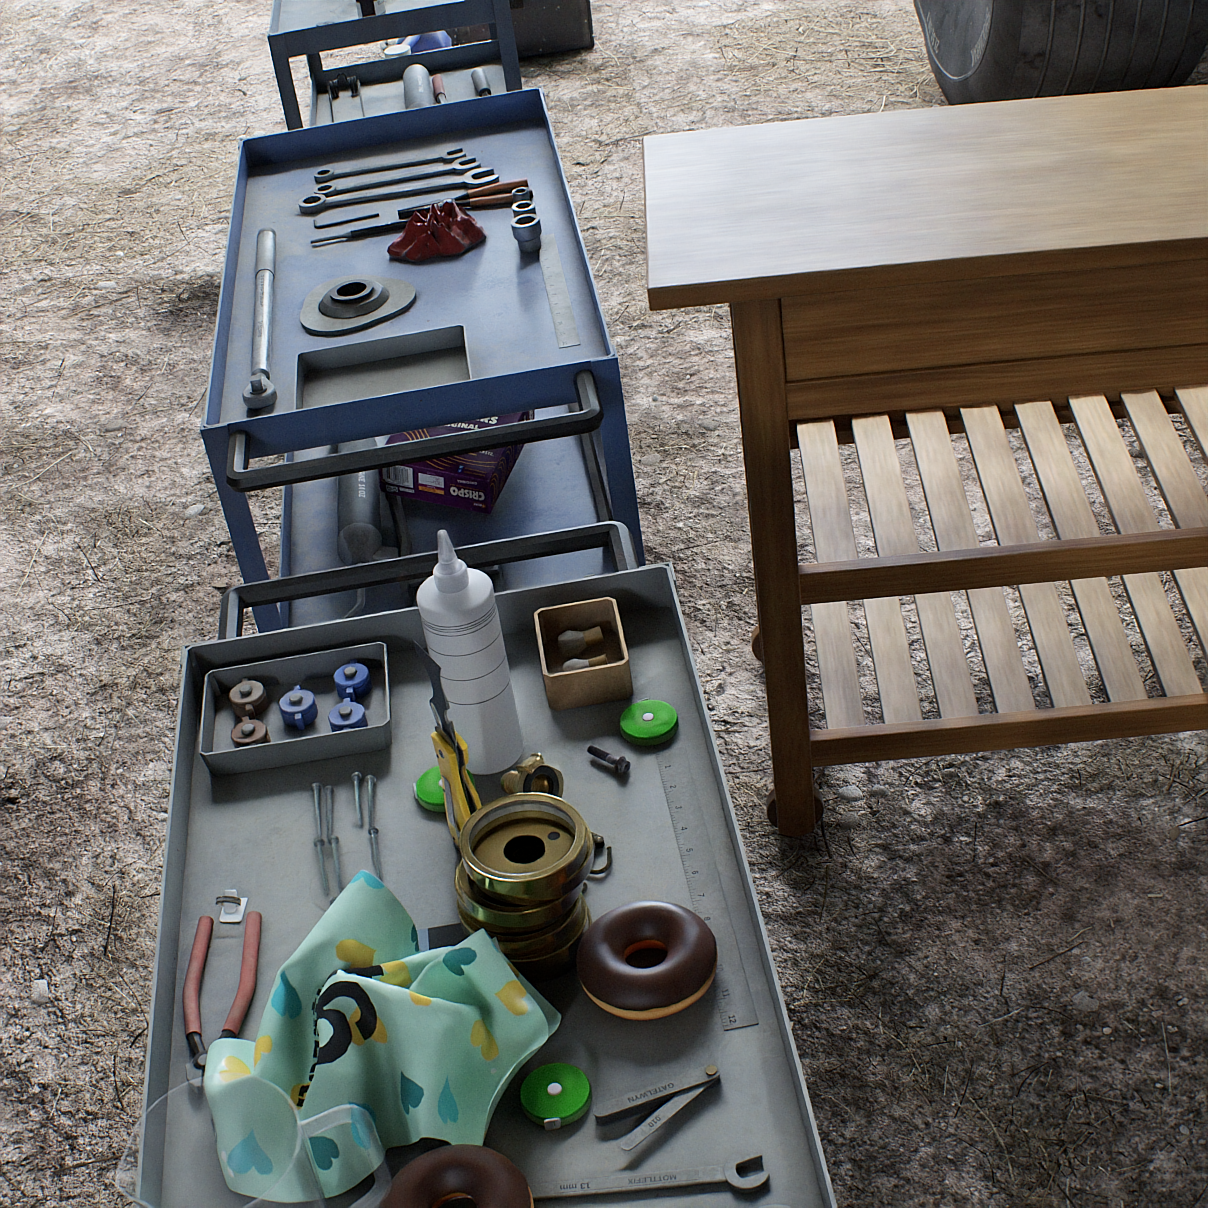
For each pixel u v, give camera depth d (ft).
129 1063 7.758
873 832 8.327
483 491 7.914
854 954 7.742
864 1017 7.452
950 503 7.825
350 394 6.694
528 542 5.688
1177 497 7.636
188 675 5.361
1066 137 7.268
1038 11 12.710
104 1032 7.925
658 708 5.081
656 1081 4.069
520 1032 4.130
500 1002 4.132
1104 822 8.159
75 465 12.096
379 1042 4.040
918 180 7.091
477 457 7.966
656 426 11.479
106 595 10.768
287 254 7.822
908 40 16.507
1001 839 8.171
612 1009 4.190
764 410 7.007
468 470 7.905
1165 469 7.817
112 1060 7.783
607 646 5.382
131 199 15.844
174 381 12.877
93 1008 8.052
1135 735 7.976
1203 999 7.245
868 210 6.923
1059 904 7.798
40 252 15.180
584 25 17.216
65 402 12.861
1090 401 8.342
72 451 12.259
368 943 4.249
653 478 10.996
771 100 15.679
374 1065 4.014
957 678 8.295
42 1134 7.480
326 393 6.726
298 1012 4.184
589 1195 3.829
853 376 6.937
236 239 7.901
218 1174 4.002
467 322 7.062
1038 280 6.683
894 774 8.622
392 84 12.912
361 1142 3.895
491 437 6.126
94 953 8.339
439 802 4.888
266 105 17.319
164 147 16.793
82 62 19.405
